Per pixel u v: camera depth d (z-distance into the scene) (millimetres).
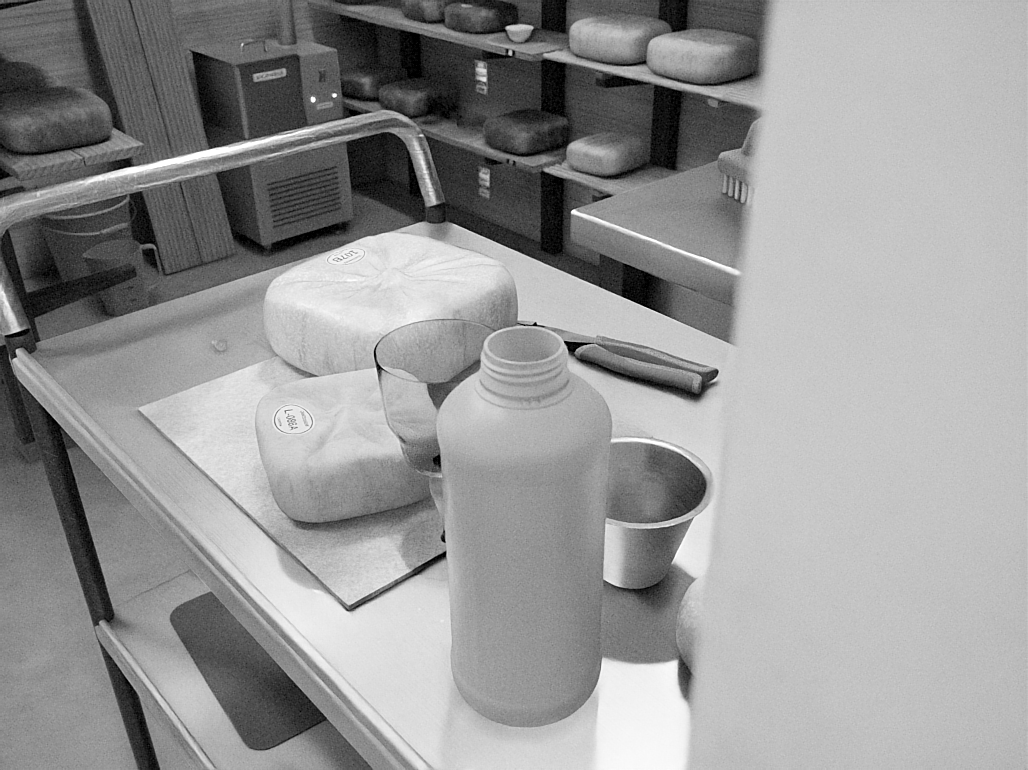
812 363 118
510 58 3167
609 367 886
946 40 93
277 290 864
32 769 1557
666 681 579
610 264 1145
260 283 1060
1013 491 104
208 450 782
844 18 100
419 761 518
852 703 133
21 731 1621
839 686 134
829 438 120
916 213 101
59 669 1736
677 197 1159
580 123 3032
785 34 106
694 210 1123
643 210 1124
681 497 656
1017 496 104
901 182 102
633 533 600
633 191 1178
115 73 2953
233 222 3348
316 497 676
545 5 2906
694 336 947
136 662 1036
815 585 130
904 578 119
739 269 982
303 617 627
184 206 3161
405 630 616
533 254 3287
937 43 94
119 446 795
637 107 2837
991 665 114
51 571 1957
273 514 711
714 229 1073
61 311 2955
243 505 720
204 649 1064
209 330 967
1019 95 90
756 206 116
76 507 1023
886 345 110
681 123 2737
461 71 3374
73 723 1634
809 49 104
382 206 3688
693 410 833
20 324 917
